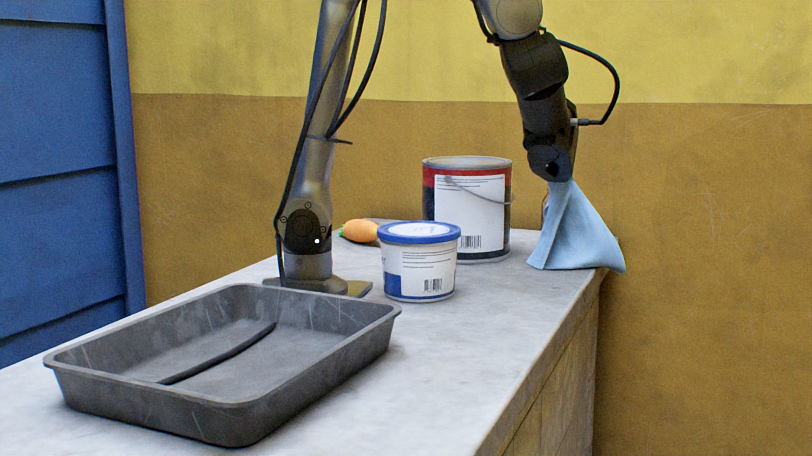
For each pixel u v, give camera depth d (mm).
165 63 1789
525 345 907
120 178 1830
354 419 720
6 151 1584
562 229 1268
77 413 735
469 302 1070
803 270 1377
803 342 1400
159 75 1801
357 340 786
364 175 1657
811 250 1367
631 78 1422
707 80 1376
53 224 1719
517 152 1525
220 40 1724
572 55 1452
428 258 1053
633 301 1497
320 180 1039
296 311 946
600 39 1429
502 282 1167
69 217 1759
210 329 933
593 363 1502
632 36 1408
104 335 797
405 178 1623
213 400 640
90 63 1771
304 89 1671
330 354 741
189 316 904
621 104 1436
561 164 1162
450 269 1079
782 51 1325
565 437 1266
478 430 697
